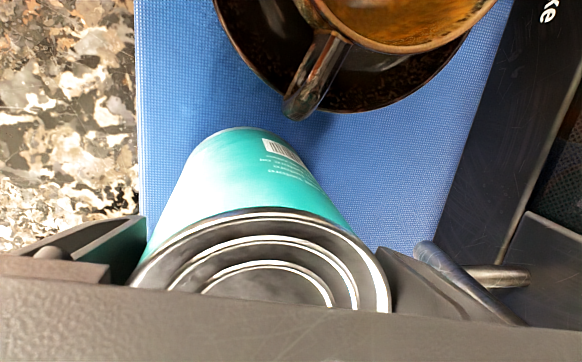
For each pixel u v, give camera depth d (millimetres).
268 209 68
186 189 98
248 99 162
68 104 150
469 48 174
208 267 73
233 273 74
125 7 140
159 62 148
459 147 196
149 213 174
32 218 167
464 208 171
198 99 157
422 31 123
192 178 106
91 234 78
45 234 171
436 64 159
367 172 191
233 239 72
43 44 140
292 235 74
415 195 203
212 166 107
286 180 92
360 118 177
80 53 143
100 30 142
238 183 85
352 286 82
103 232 81
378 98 161
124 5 140
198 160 127
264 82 146
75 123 154
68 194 165
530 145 137
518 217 141
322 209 80
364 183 193
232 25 136
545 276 126
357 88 162
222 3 132
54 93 147
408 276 81
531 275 132
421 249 141
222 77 156
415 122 184
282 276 78
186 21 144
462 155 176
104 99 152
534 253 131
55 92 147
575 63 121
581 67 119
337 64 106
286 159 120
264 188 82
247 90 160
